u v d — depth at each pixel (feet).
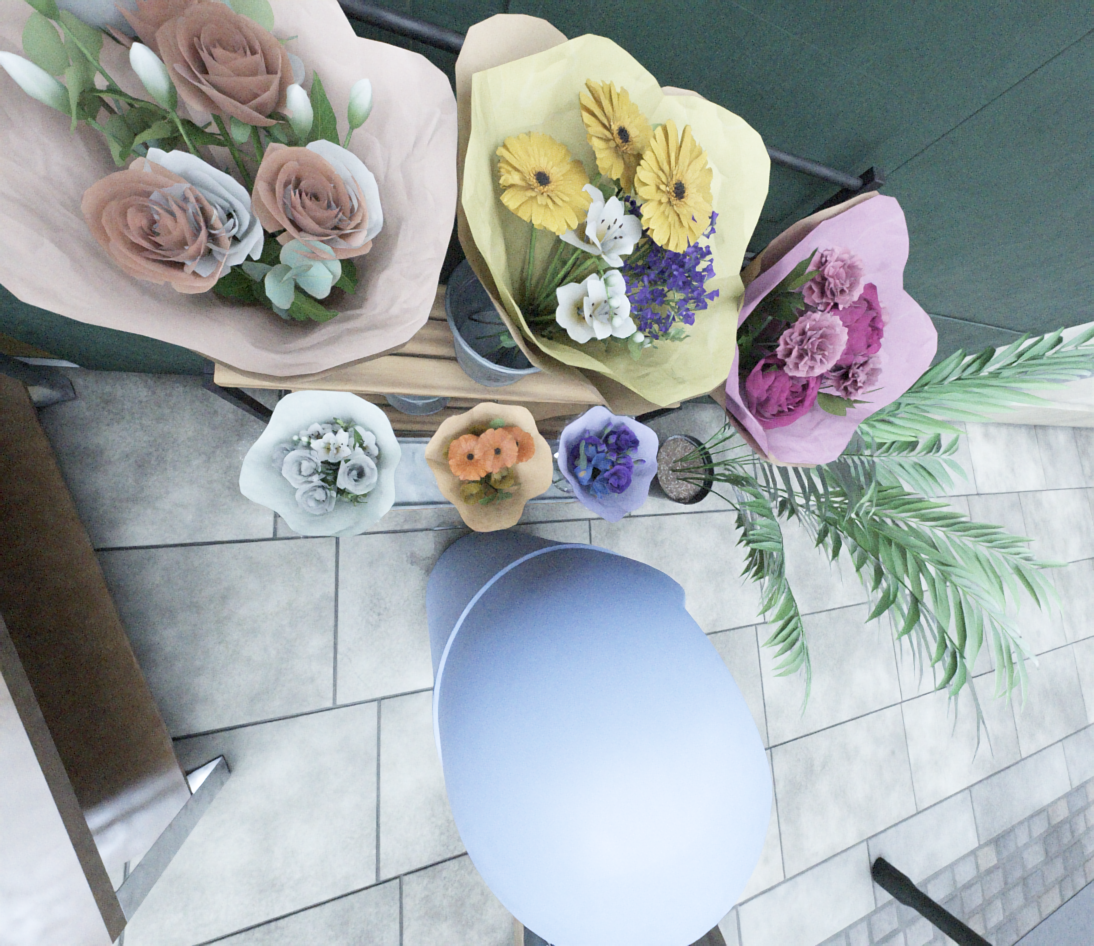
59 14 0.622
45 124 0.723
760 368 1.375
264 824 3.479
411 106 0.972
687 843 1.116
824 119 1.432
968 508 7.774
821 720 5.788
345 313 1.113
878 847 5.830
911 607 1.986
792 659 2.485
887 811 5.987
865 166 1.672
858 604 6.393
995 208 1.965
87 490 3.377
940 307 3.031
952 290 2.774
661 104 1.147
